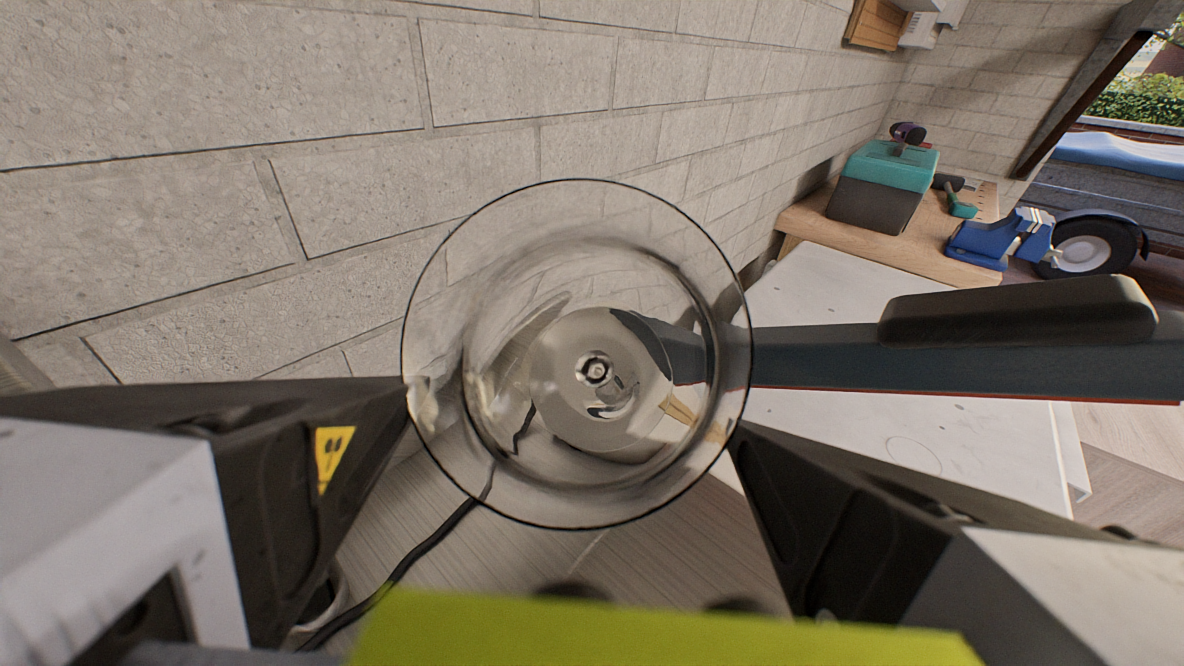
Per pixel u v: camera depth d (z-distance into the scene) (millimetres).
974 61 1711
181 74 202
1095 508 857
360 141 275
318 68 242
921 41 1362
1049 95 1622
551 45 358
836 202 1169
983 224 1036
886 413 601
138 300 225
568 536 369
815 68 914
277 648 55
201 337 254
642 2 420
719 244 929
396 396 84
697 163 671
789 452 79
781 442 85
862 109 1505
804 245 1101
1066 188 2939
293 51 230
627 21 415
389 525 364
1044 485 517
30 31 166
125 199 205
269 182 247
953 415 609
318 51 238
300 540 58
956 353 218
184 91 205
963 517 52
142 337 233
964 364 218
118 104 191
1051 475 531
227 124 222
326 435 59
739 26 587
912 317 224
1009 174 1784
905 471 75
